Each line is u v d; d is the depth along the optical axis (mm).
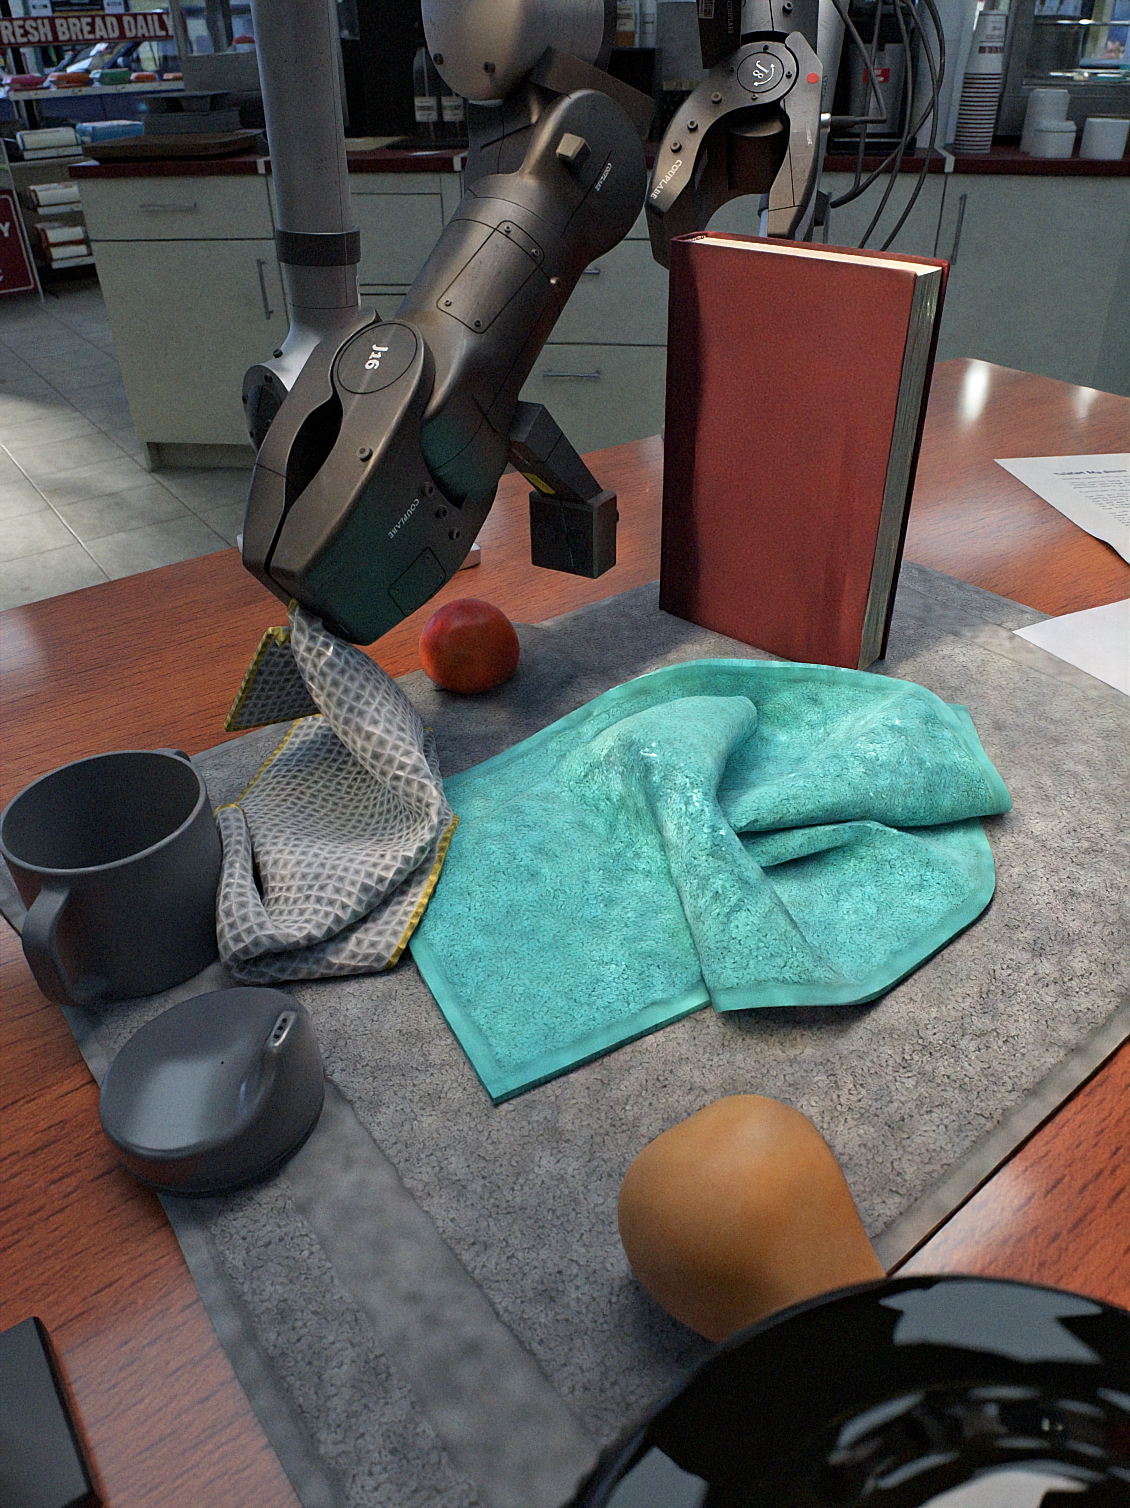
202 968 433
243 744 571
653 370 2817
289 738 558
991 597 697
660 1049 397
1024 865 477
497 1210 343
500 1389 297
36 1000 427
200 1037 375
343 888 427
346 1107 378
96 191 2785
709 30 608
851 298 508
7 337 4847
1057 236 2475
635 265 2675
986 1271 326
